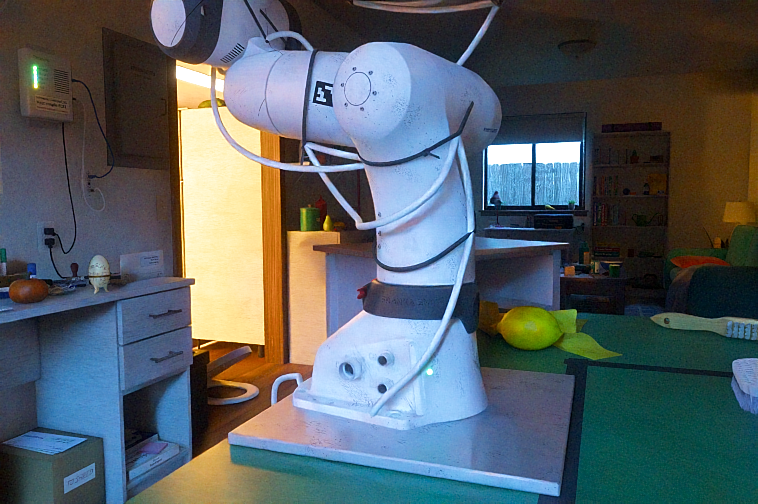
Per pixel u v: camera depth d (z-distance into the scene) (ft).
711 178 20.847
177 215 9.168
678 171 21.197
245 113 2.454
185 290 7.296
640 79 21.410
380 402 1.937
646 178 21.483
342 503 1.528
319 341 12.209
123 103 7.983
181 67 19.475
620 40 16.636
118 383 6.400
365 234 13.154
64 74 7.025
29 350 6.659
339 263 6.155
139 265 7.197
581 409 2.213
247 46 2.494
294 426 1.953
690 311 13.382
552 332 3.003
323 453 1.784
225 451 1.854
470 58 18.621
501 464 1.662
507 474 1.600
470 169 23.832
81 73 7.494
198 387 8.664
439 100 1.852
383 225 1.925
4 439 6.629
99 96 7.769
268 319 12.450
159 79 8.617
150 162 8.616
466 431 1.903
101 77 7.793
